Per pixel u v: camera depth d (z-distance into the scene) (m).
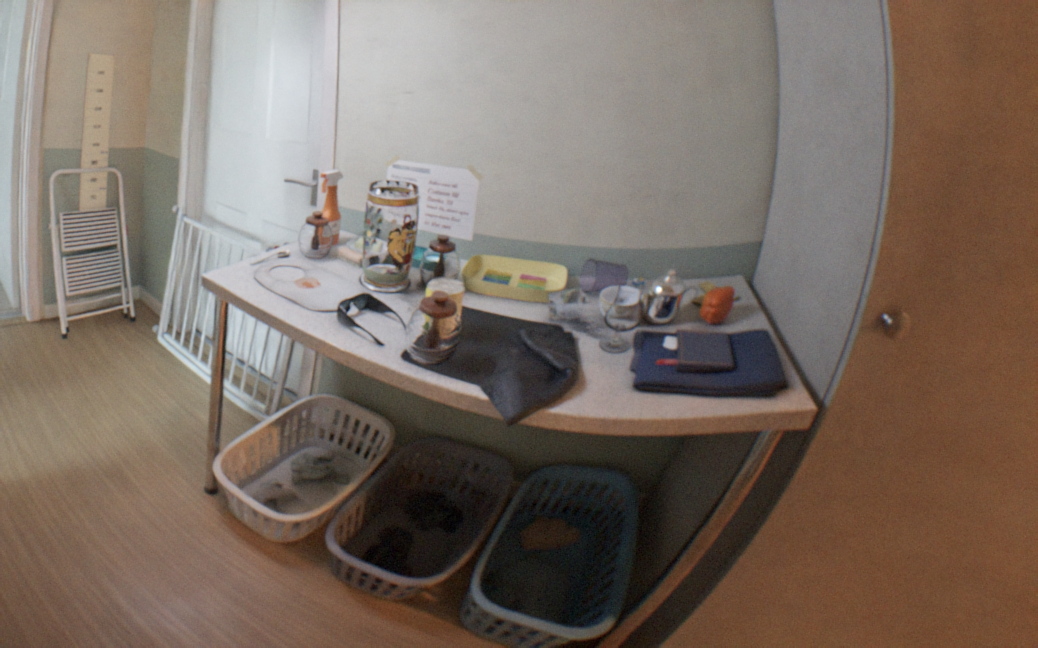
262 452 0.820
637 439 0.301
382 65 1.263
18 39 1.993
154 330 1.645
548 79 0.876
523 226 0.830
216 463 0.690
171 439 0.945
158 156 2.109
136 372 1.332
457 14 1.105
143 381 1.276
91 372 1.277
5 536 0.326
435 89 1.113
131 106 2.202
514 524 0.322
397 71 1.219
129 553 0.392
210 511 0.610
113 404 1.097
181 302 1.742
